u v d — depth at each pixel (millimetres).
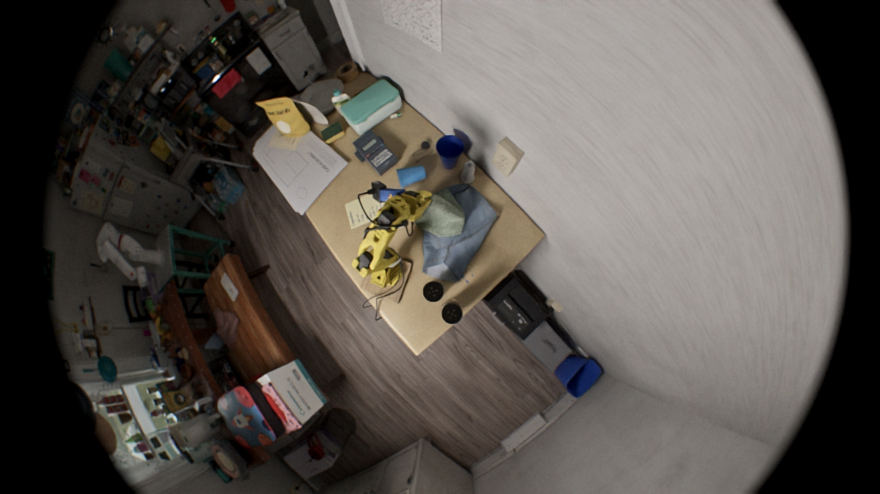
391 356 1564
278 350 1121
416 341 740
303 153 868
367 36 703
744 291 194
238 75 1249
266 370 1081
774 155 78
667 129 229
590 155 409
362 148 842
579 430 1046
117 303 547
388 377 1530
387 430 1431
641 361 738
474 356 1565
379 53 756
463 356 1566
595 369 1324
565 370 1404
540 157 550
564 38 262
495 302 1251
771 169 90
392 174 859
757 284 160
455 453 1385
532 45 319
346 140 894
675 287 386
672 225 321
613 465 627
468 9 339
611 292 670
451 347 1580
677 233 318
